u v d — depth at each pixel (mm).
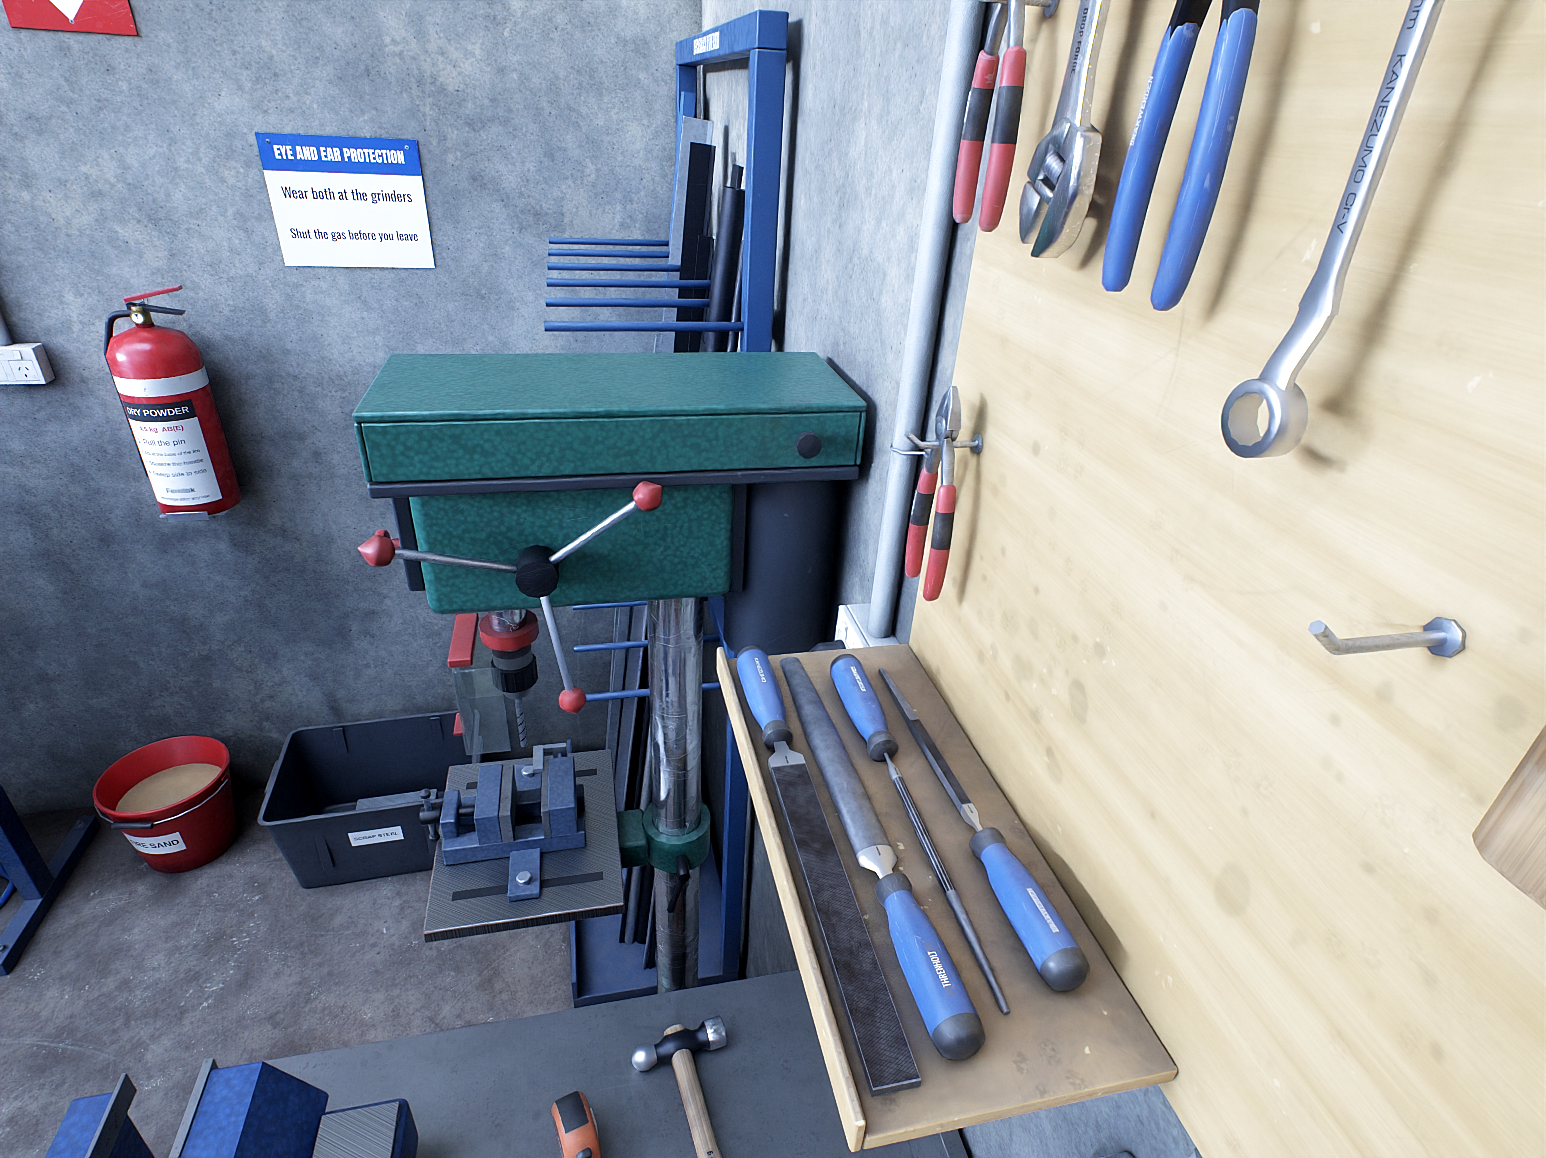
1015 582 553
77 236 1660
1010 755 576
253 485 1977
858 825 539
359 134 1676
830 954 459
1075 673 491
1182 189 335
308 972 1924
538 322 1932
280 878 2144
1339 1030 328
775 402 825
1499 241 253
